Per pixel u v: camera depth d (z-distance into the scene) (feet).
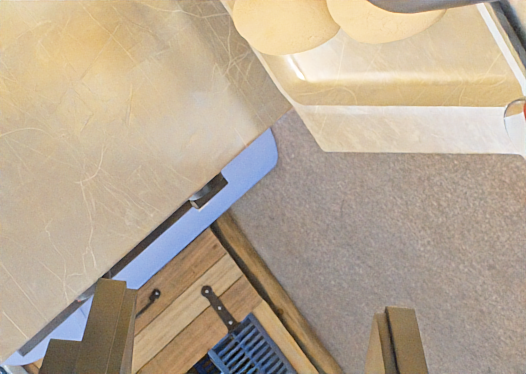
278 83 3.424
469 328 11.711
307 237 13.120
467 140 3.039
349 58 3.176
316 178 11.886
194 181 3.703
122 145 3.592
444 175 9.997
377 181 10.965
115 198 3.602
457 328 11.914
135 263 11.496
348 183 11.436
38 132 3.480
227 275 14.301
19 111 3.449
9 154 3.451
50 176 3.510
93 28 3.512
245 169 11.892
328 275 13.444
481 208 9.929
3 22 3.400
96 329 0.716
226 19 3.685
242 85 3.733
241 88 3.733
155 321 13.980
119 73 3.561
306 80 3.418
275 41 3.018
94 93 3.536
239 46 3.714
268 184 12.886
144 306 13.900
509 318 10.940
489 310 11.123
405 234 11.303
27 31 3.432
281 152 12.065
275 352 15.261
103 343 0.703
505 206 9.628
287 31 2.968
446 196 10.220
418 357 0.728
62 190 3.530
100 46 3.527
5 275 3.488
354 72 3.207
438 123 3.084
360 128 3.410
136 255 4.237
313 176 11.905
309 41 2.983
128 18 3.553
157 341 14.020
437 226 10.720
